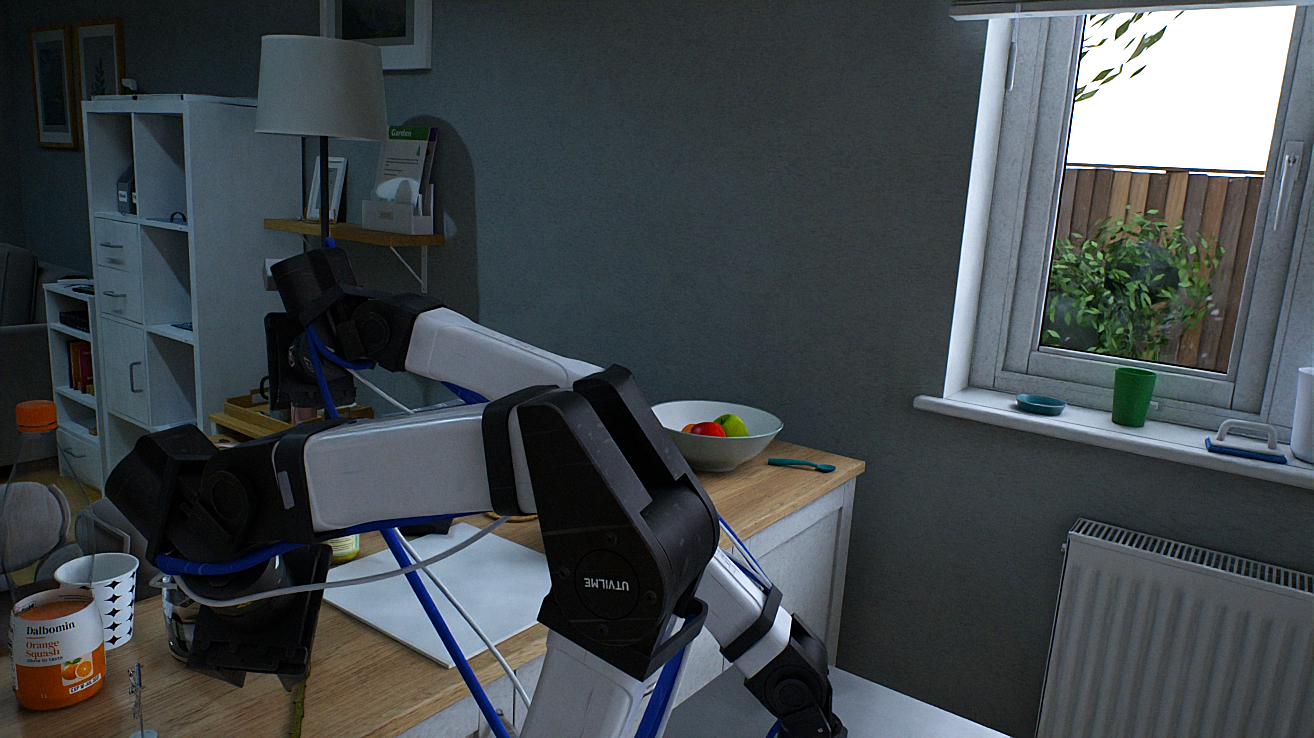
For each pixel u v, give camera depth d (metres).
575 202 2.363
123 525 1.090
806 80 1.934
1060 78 1.807
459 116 2.578
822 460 1.806
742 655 0.834
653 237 2.229
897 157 1.838
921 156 1.809
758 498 1.563
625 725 0.490
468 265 2.637
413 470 0.495
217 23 3.264
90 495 3.513
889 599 1.980
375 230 2.681
